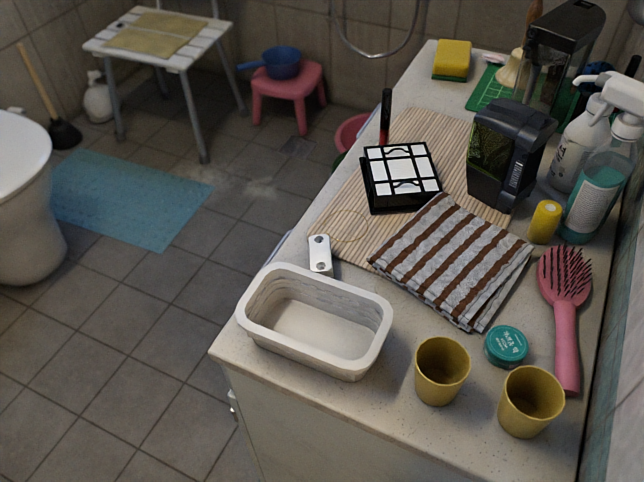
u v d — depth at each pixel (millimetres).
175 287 1681
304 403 649
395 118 955
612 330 606
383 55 1966
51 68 2147
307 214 799
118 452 1338
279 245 864
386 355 637
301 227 781
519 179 728
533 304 680
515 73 992
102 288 1687
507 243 722
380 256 709
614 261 726
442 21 1864
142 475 1299
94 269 1740
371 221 779
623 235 721
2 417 1408
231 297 1650
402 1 1879
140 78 2517
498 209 784
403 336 653
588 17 793
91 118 2289
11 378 1484
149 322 1596
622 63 1525
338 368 565
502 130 696
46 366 1506
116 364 1504
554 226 717
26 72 2052
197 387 1450
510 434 567
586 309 672
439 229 742
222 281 1692
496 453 556
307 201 1927
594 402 581
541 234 729
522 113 689
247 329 597
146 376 1477
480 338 649
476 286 675
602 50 1695
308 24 2118
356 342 646
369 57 1981
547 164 860
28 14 1985
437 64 1013
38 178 1439
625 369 512
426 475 634
